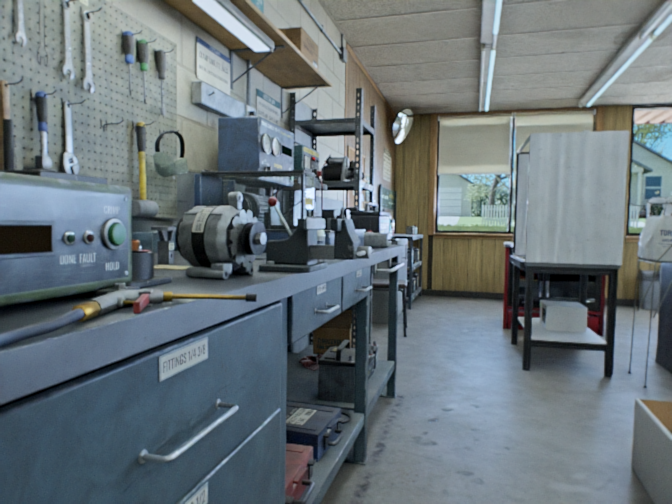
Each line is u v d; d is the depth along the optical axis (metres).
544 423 2.632
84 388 0.551
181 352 0.731
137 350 0.602
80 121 1.477
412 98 6.491
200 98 2.075
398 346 4.266
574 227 3.451
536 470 2.121
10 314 0.596
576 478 2.058
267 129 2.192
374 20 4.039
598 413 2.787
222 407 0.839
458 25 4.106
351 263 1.660
